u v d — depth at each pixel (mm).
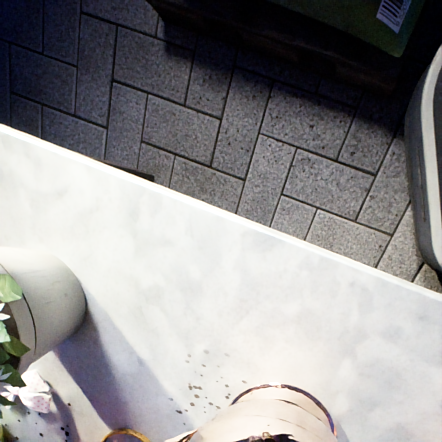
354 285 262
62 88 1002
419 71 795
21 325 244
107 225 291
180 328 316
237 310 294
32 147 278
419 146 712
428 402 287
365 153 887
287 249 263
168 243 284
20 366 259
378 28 643
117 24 906
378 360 282
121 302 320
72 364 368
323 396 309
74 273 319
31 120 1063
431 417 292
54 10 923
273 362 307
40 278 273
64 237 306
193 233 275
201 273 288
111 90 976
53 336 291
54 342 300
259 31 742
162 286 302
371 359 283
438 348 266
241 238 268
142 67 929
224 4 737
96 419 395
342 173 919
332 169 921
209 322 306
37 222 306
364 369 289
